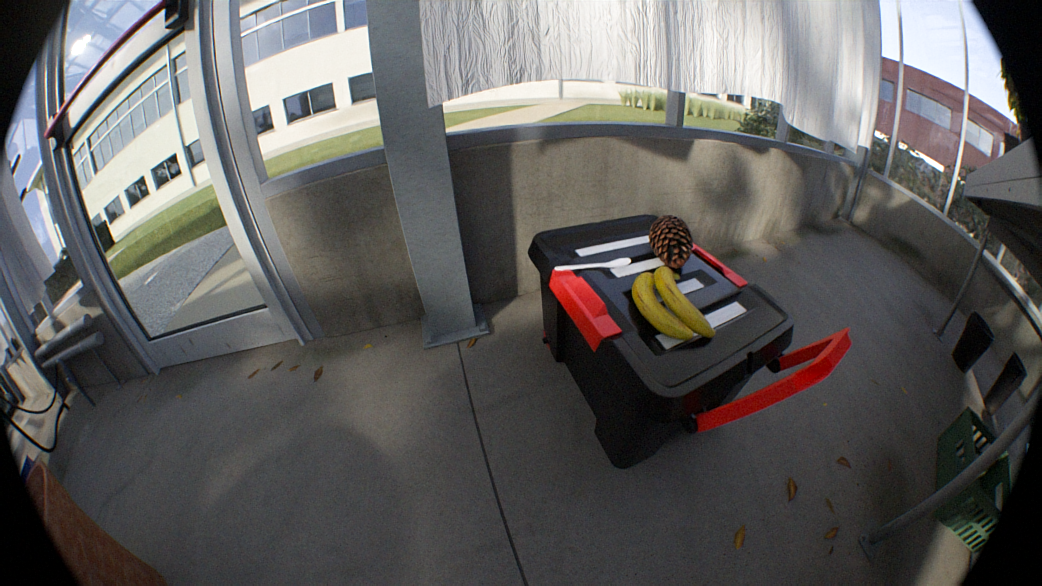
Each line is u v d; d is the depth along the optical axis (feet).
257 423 1.769
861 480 0.935
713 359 1.101
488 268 2.740
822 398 1.624
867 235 4.155
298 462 1.570
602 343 1.281
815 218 4.341
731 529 1.109
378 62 1.326
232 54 1.078
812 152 3.302
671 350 1.171
